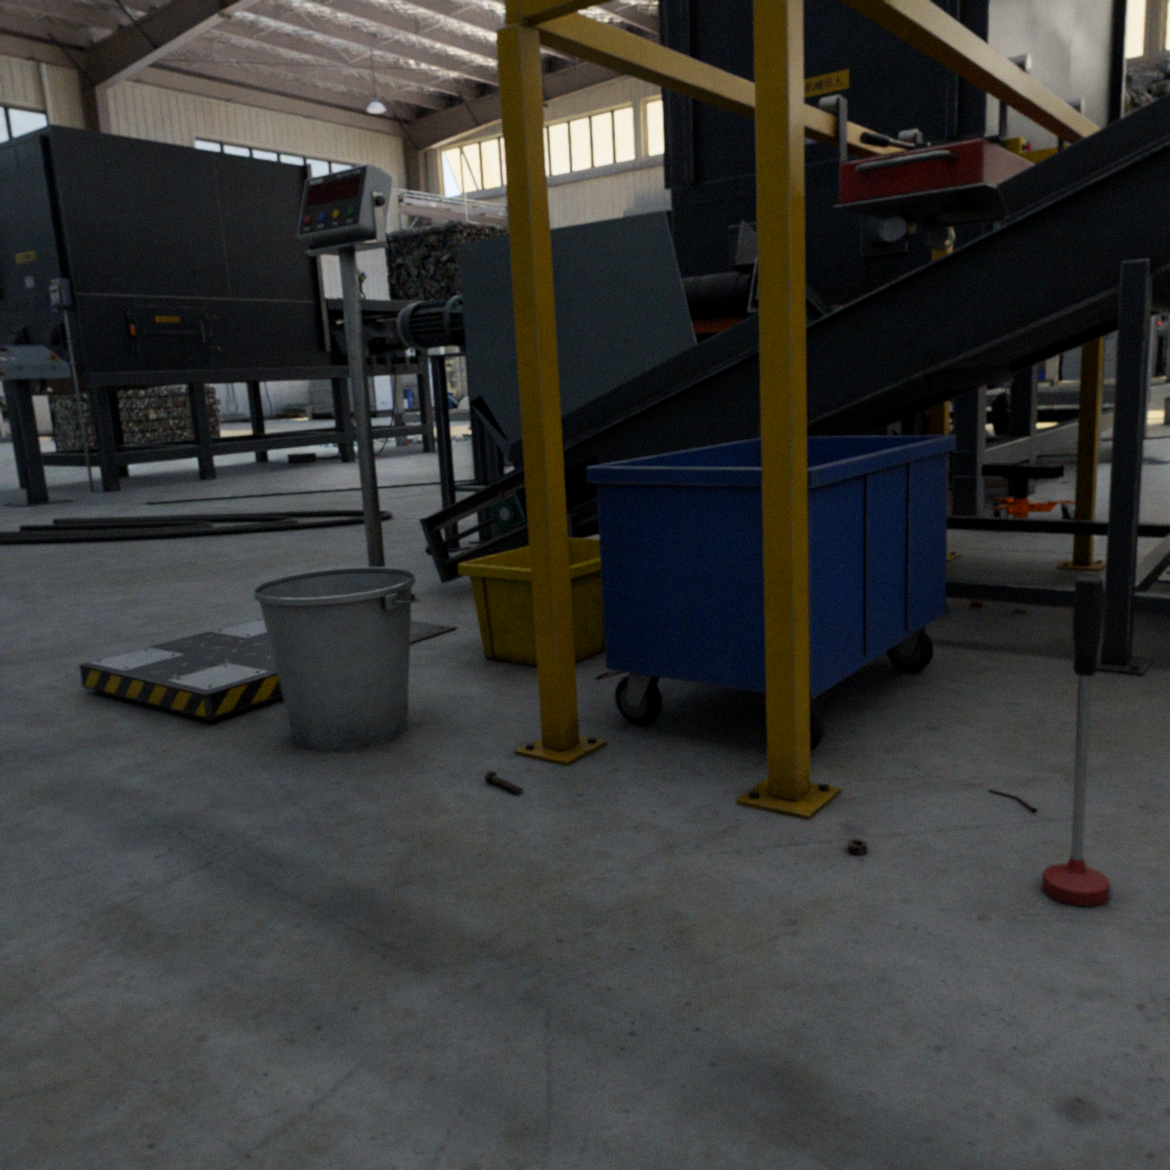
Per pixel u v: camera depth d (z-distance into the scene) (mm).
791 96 1380
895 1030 1039
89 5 20983
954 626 2587
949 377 2567
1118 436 2089
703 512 1743
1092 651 1211
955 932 1210
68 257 7481
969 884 1318
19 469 8539
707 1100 953
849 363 2441
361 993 1151
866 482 1794
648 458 1991
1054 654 2302
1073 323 2645
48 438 21318
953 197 2457
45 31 21617
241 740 2016
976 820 1499
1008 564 3318
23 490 8350
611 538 1867
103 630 3057
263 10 21586
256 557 4278
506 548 3198
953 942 1189
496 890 1367
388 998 1138
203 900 1383
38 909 1383
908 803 1568
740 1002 1097
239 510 6069
